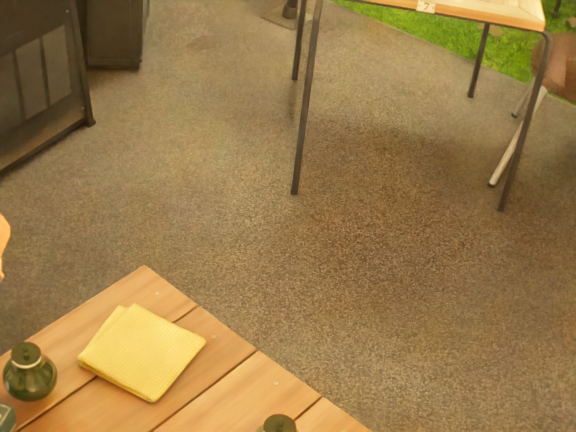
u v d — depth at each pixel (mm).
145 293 1607
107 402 1418
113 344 1494
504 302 2744
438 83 3661
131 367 1462
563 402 2461
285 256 2805
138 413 1408
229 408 1436
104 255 2727
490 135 3418
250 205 2969
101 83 3425
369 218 2979
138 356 1481
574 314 2732
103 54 3471
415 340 2593
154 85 3446
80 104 3125
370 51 3798
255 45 3741
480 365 2542
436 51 3861
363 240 2895
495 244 2944
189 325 1561
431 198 3091
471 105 3563
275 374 1499
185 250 2780
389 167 3198
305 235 2886
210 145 3192
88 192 2938
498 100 3615
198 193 2989
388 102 3513
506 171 3254
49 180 2965
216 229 2866
